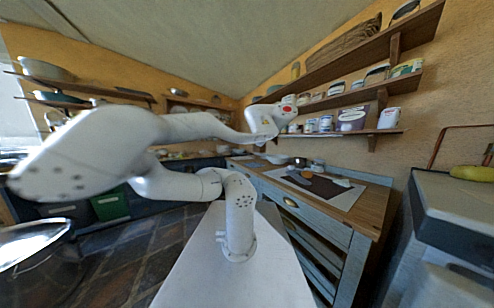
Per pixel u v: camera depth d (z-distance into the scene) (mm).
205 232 379
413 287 182
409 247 246
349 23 649
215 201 568
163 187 206
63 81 881
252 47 900
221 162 1467
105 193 1083
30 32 884
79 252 631
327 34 738
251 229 308
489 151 362
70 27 887
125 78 1212
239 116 2077
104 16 786
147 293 578
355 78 647
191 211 1231
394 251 338
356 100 601
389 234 533
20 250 463
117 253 775
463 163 411
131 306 533
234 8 654
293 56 941
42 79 835
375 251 635
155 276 649
